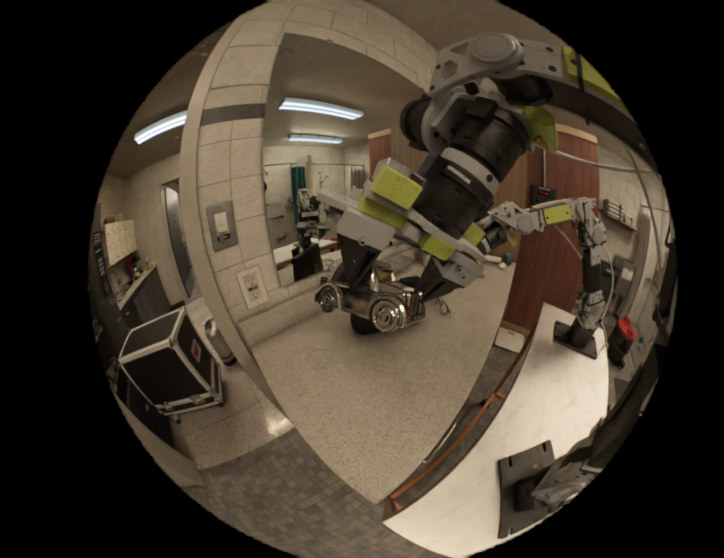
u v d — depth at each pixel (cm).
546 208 31.0
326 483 49.6
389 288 18.0
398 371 40.5
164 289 152.9
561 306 114.2
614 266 114.4
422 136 14.6
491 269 93.9
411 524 7.1
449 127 13.2
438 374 38.8
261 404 92.2
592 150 48.9
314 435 24.6
